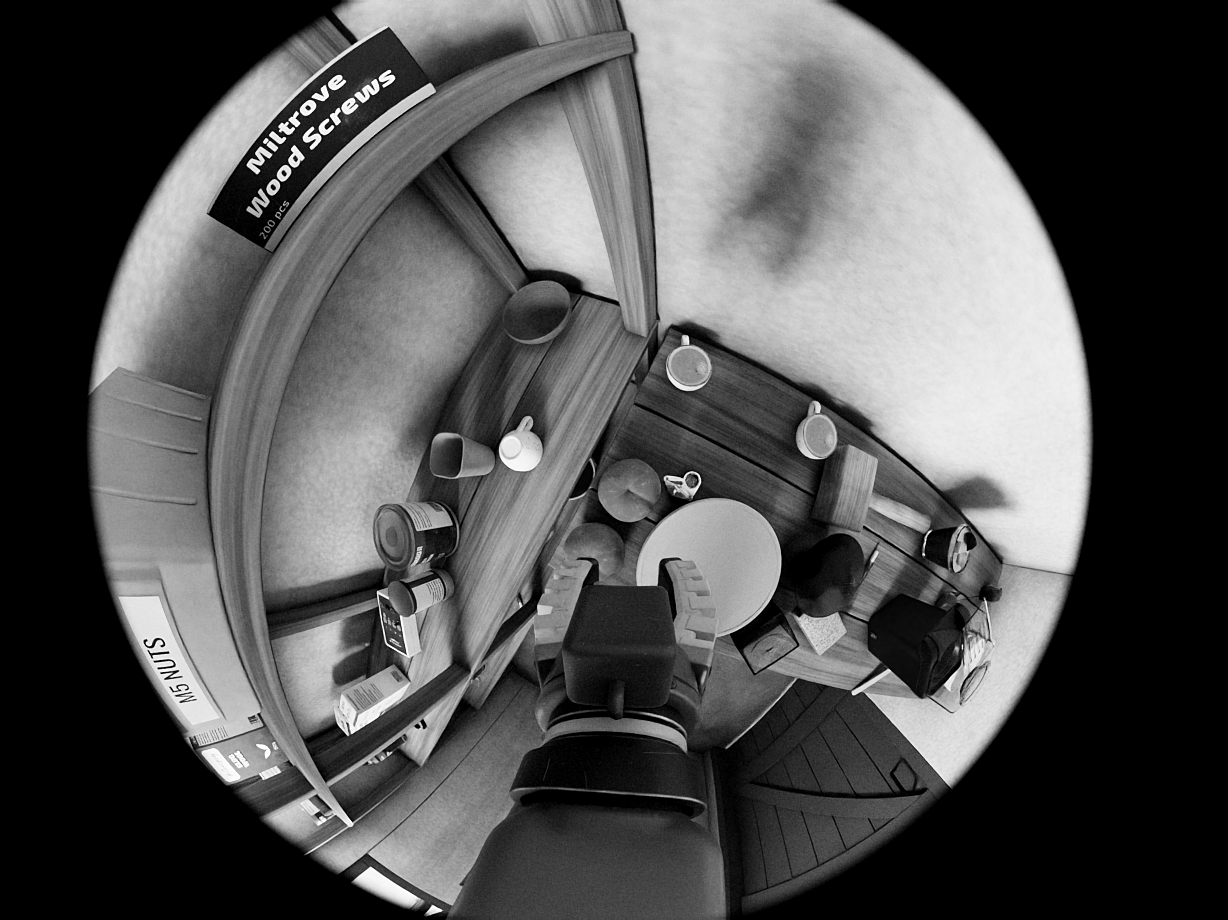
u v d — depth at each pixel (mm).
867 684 222
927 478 276
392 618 421
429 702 290
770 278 228
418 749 406
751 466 372
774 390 377
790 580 319
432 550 383
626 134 118
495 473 450
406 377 396
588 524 370
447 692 333
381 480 427
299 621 248
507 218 329
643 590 63
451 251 346
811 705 612
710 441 406
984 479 133
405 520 350
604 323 444
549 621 95
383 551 355
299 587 281
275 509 229
